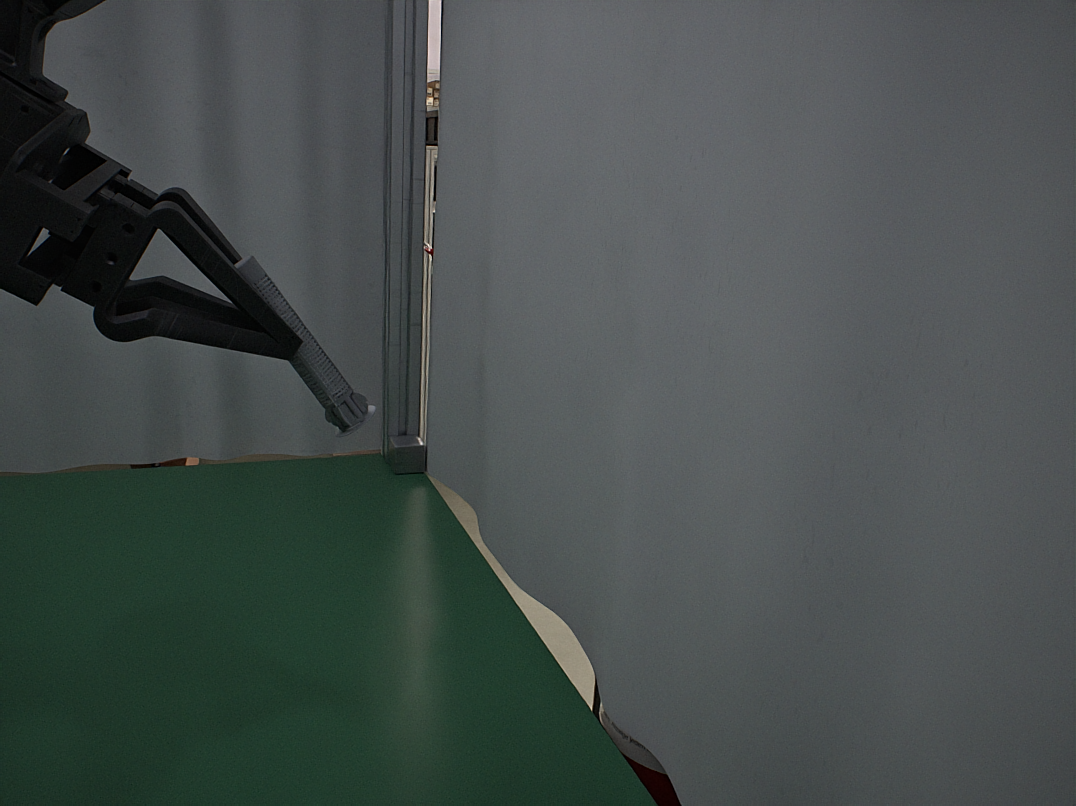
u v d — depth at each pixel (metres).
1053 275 0.273
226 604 0.695
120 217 0.302
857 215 0.343
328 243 1.003
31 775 0.493
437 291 0.954
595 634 0.629
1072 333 0.266
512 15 0.697
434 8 5.531
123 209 0.302
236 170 0.954
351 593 0.725
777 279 0.387
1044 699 0.276
